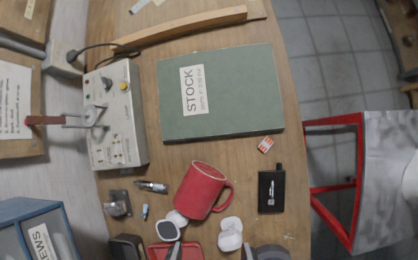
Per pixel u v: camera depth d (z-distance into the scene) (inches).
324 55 48.12
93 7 20.40
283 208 15.84
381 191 15.96
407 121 15.39
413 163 14.54
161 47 18.50
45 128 14.28
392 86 43.78
